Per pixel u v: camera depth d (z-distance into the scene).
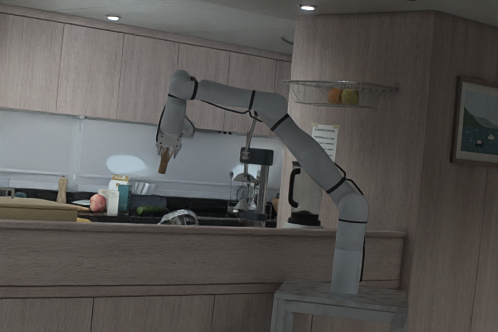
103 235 3.195
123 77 5.735
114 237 3.220
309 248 3.734
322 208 4.432
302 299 3.191
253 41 5.943
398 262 4.046
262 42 5.947
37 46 5.403
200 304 3.444
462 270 4.229
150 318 3.323
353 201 3.323
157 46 5.859
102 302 3.209
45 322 3.091
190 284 3.420
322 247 3.775
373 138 4.231
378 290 3.480
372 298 3.262
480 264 4.306
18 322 3.036
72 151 5.865
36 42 5.398
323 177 3.378
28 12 5.359
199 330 3.449
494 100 4.279
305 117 4.552
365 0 3.978
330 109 4.436
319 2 4.167
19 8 5.327
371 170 4.228
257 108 3.368
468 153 4.186
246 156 3.781
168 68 5.914
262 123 6.369
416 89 4.067
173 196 6.311
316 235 3.735
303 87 4.574
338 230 3.348
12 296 3.015
